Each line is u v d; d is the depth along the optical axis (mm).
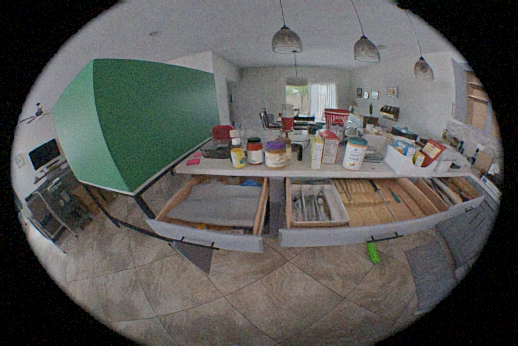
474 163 573
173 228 505
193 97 1238
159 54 1851
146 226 1403
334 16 810
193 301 674
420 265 620
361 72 3270
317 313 551
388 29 679
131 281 710
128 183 680
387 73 2151
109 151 552
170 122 1005
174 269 947
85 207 1376
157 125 878
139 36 912
